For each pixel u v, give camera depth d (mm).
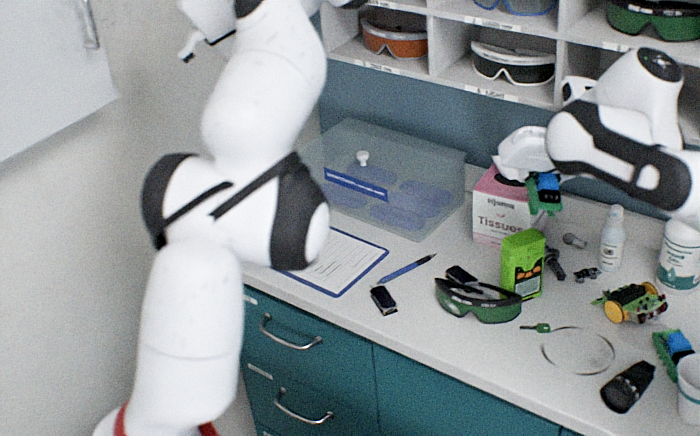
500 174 1518
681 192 861
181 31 1487
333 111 1868
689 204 863
